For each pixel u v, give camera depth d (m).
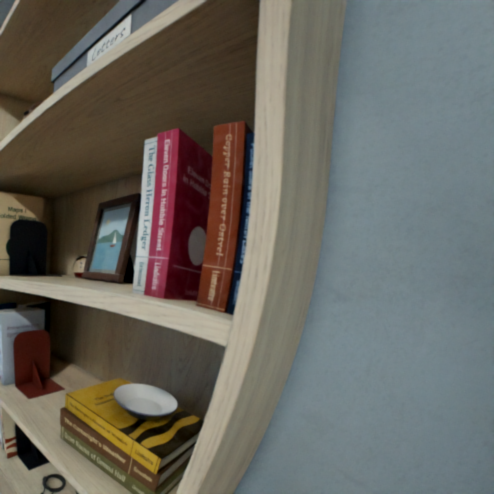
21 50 0.292
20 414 0.571
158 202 0.206
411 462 0.209
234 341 0.158
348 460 0.304
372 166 0.161
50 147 0.358
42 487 0.748
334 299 0.283
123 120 0.253
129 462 0.372
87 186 0.589
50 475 0.779
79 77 0.174
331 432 0.329
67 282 0.369
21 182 0.560
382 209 0.175
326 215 0.246
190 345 0.504
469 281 0.115
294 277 0.175
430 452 0.184
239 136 0.128
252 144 0.124
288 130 0.083
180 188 0.190
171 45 0.107
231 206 0.162
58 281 0.385
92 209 0.612
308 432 0.366
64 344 0.886
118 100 0.206
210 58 0.111
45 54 0.309
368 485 0.272
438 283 0.146
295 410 0.383
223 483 0.303
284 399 0.398
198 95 0.167
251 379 0.175
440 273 0.141
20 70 0.360
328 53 0.085
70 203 0.673
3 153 0.374
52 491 0.730
